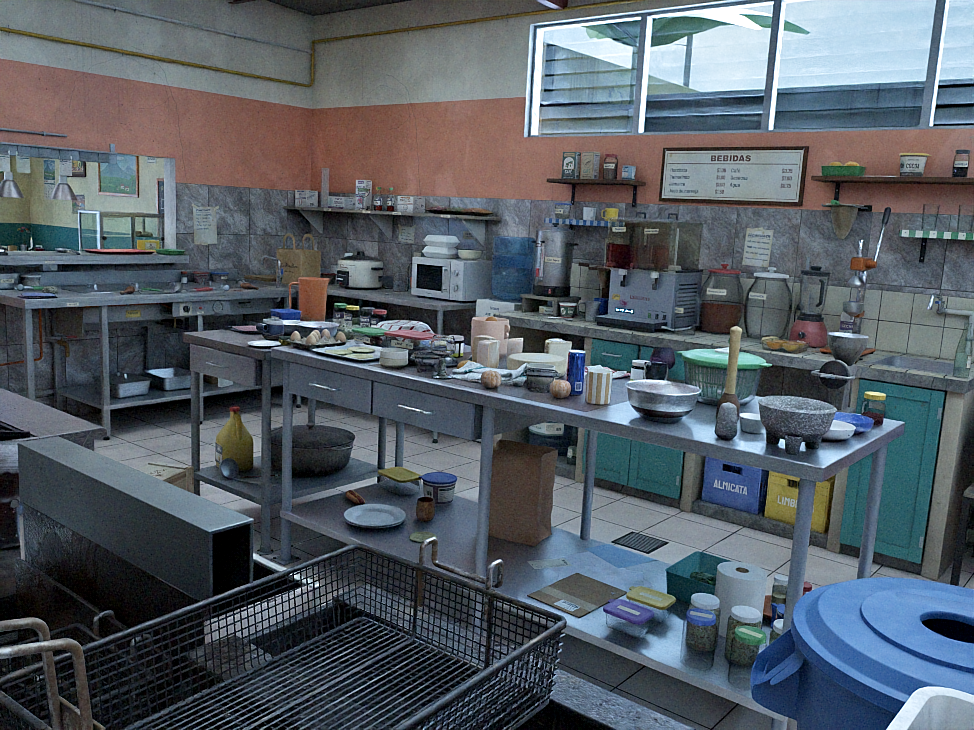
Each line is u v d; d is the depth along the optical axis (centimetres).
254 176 661.8
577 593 293.2
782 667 167.7
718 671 247.4
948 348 417.4
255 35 644.6
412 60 620.1
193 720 81.5
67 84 546.4
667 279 465.3
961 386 361.0
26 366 486.3
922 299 422.5
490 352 320.4
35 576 109.8
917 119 580.2
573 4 531.7
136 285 558.9
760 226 471.6
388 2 629.4
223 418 597.2
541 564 317.2
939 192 414.7
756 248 473.5
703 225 492.4
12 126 525.3
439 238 575.1
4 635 117.6
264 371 356.4
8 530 137.6
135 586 98.4
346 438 409.8
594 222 513.8
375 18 639.1
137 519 96.8
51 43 535.5
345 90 666.9
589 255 542.4
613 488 480.7
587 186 538.3
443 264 566.2
